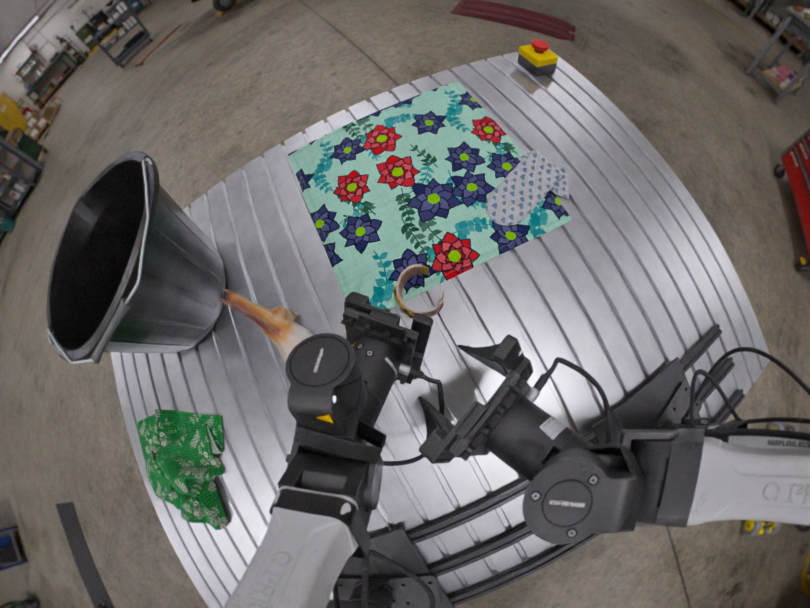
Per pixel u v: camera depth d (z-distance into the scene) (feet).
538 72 1.943
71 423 5.275
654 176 1.683
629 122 1.806
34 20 9.452
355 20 7.045
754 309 3.863
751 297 3.927
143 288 1.106
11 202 9.245
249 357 1.746
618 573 3.284
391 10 7.004
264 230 1.926
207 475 1.511
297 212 1.921
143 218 1.017
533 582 3.534
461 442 0.813
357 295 1.187
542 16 6.211
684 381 1.277
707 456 0.472
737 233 4.250
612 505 0.467
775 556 2.350
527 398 0.904
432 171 1.863
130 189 1.382
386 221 1.820
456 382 1.577
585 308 1.571
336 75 6.332
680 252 1.547
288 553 0.541
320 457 0.891
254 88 6.717
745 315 1.368
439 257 1.731
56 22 11.245
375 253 1.782
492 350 0.982
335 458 0.892
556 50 5.867
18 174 7.968
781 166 3.975
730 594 2.433
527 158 1.762
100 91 10.421
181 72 8.063
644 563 3.227
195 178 6.166
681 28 6.016
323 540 0.598
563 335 1.587
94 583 4.035
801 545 2.180
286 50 7.046
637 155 1.734
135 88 8.821
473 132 1.902
